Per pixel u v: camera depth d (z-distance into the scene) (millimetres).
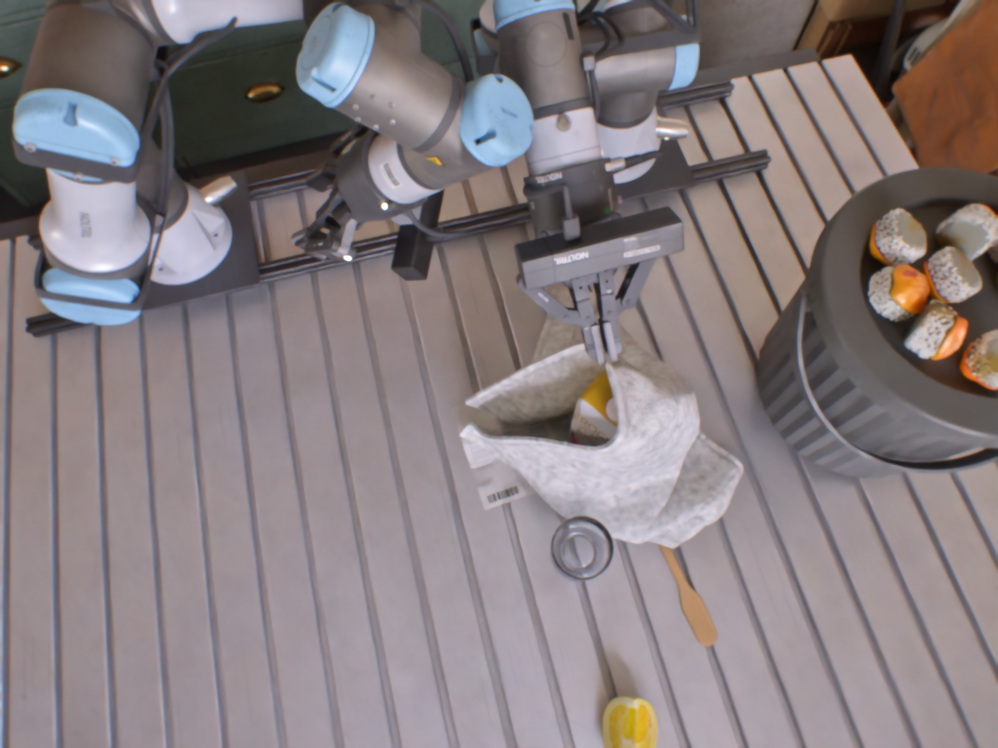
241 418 813
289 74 1692
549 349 818
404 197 574
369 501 763
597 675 692
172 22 500
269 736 675
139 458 785
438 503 761
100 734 678
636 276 580
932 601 713
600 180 537
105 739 676
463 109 479
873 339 553
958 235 577
